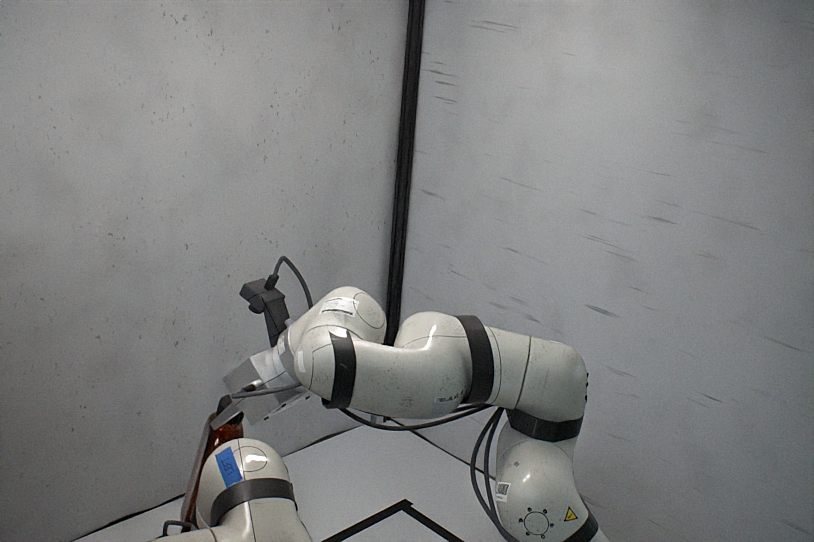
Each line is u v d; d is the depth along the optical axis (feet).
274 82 4.781
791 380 4.138
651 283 4.557
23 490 4.483
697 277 4.383
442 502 5.291
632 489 4.875
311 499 5.219
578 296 4.873
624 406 4.802
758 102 4.024
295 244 5.191
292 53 4.801
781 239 4.050
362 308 3.174
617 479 4.923
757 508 4.368
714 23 4.098
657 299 4.553
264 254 5.071
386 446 5.809
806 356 4.074
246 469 2.742
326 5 4.869
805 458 4.171
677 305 4.486
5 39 3.811
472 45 5.077
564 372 3.131
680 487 4.663
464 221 5.352
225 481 2.727
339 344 3.016
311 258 5.311
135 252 4.513
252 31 4.610
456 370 3.058
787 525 4.293
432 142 5.432
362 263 5.614
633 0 4.344
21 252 4.119
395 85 5.374
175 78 4.392
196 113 4.521
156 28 4.247
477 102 5.122
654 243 4.503
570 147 4.745
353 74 5.147
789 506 4.268
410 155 5.519
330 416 5.844
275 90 4.799
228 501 2.682
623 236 4.611
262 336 5.234
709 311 4.370
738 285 4.240
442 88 5.302
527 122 4.916
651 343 4.624
